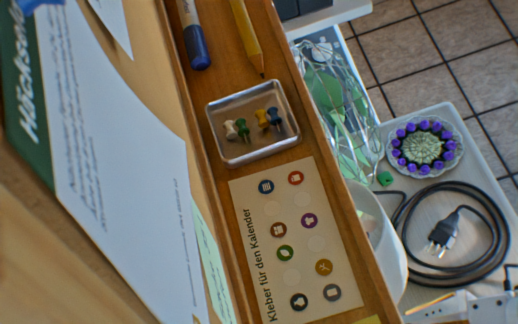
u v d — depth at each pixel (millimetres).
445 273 1008
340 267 448
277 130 511
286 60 536
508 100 1918
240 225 477
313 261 453
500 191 1063
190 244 266
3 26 142
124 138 233
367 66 2065
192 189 390
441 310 819
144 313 183
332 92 896
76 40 209
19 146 126
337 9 928
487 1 2107
